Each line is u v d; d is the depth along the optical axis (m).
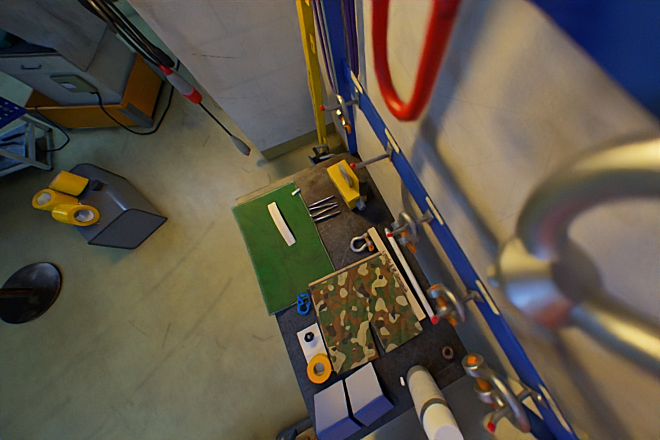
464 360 0.348
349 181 0.529
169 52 1.965
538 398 0.255
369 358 0.507
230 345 1.292
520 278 0.110
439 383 0.498
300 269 0.571
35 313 1.333
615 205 0.211
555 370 0.421
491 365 0.745
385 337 0.519
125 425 1.184
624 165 0.062
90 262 1.434
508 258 0.116
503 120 0.284
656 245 0.195
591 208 0.081
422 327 0.531
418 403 0.380
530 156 0.271
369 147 0.980
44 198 1.206
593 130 0.201
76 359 1.275
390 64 0.487
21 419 1.194
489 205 0.385
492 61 0.262
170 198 1.561
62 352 1.286
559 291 0.100
